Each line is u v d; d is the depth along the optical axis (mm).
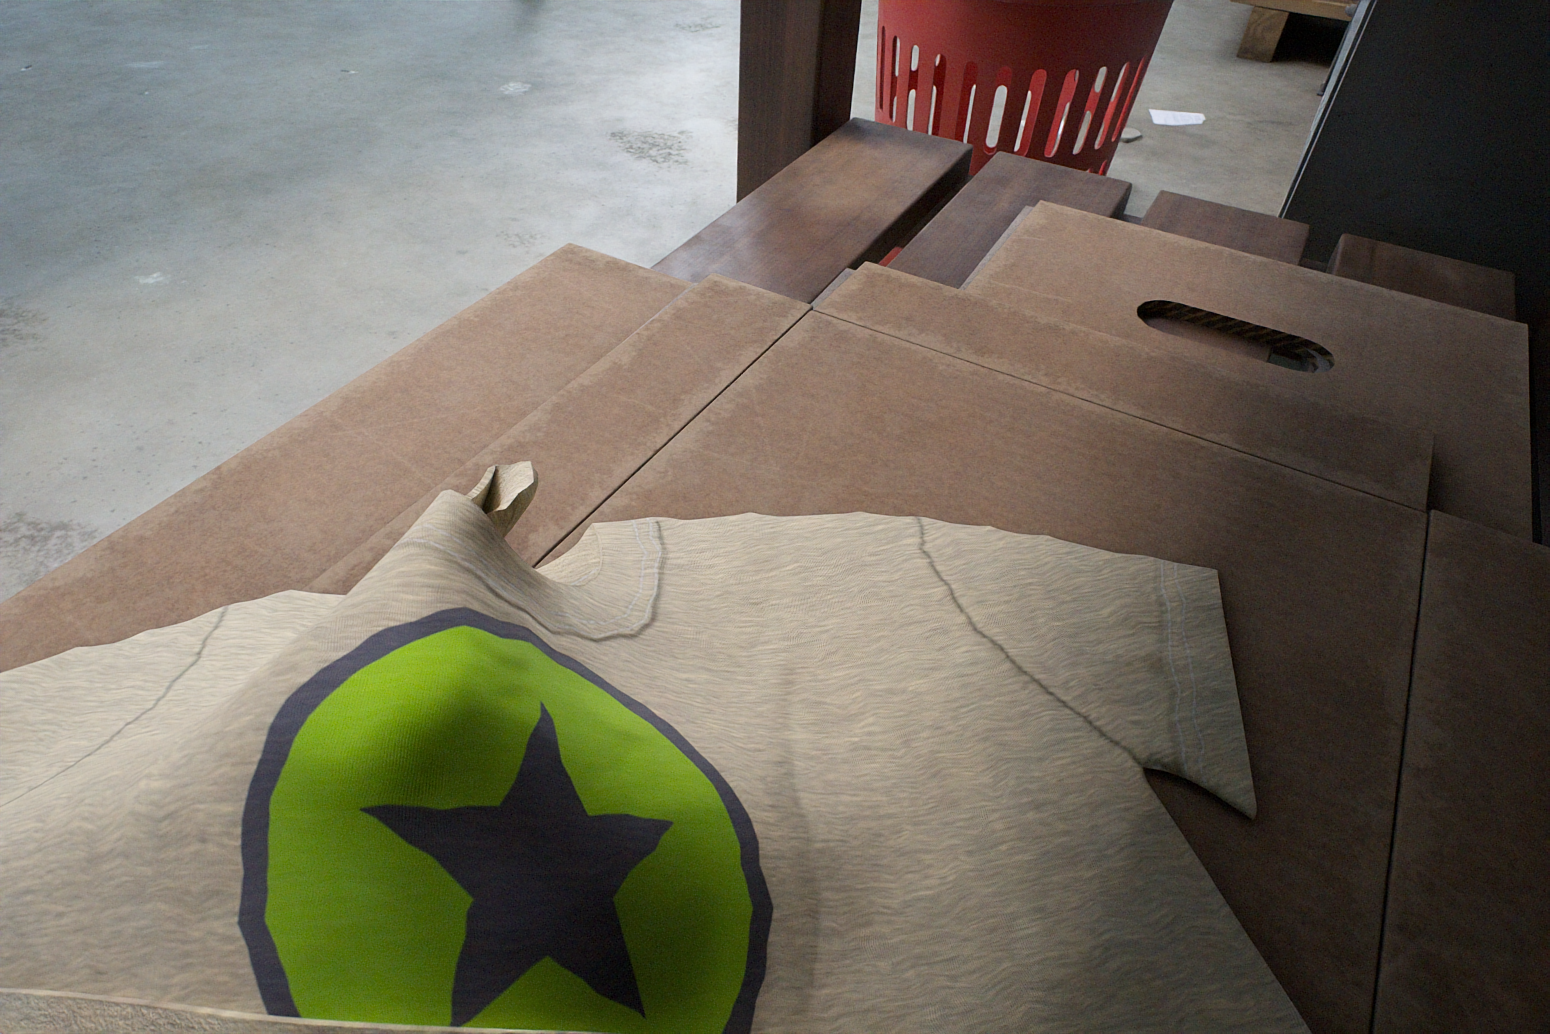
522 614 219
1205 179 1135
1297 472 368
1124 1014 218
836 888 229
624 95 1276
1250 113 1294
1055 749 269
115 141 1123
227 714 183
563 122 1204
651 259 958
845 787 252
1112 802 257
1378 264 526
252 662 276
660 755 219
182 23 1433
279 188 1047
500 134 1171
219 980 174
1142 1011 219
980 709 279
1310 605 318
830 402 392
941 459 368
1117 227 532
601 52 1396
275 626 290
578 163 1117
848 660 290
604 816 196
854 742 267
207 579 323
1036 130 785
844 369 410
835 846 236
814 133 637
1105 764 266
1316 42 1527
